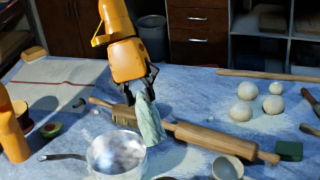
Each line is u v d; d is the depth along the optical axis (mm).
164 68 1653
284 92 1430
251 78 1529
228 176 1117
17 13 2903
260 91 1452
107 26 890
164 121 1293
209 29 2753
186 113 1390
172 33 2869
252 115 1313
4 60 2839
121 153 1243
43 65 1787
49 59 1831
